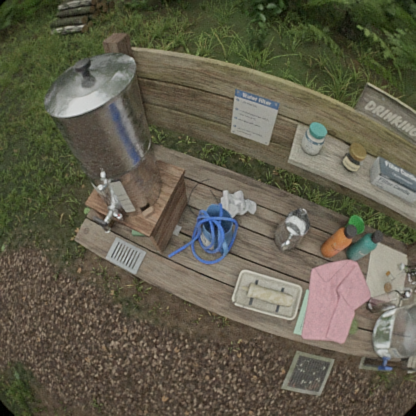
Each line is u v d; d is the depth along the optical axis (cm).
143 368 144.2
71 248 181.7
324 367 141.9
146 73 84.9
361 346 81.0
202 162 120.4
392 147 65.0
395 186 63.4
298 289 92.4
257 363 146.9
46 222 190.8
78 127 44.6
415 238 181.1
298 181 208.4
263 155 99.1
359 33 308.3
